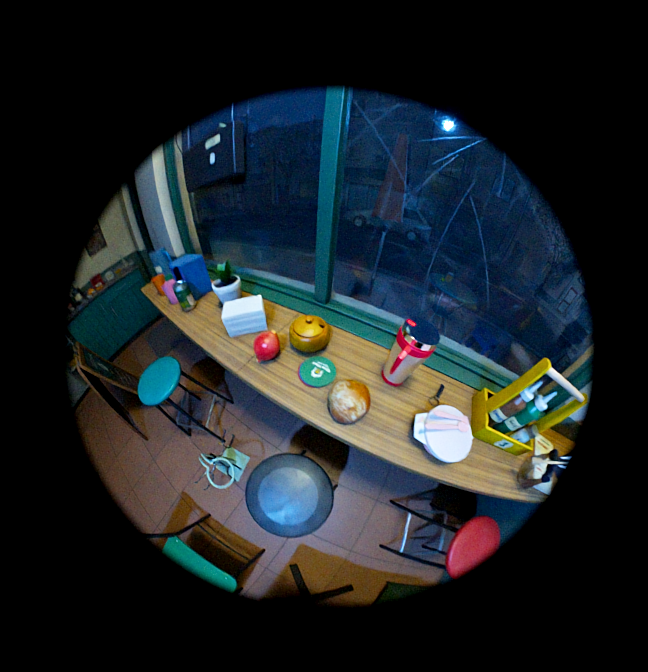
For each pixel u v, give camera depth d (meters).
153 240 0.833
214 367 1.476
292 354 0.474
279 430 1.177
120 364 1.297
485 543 0.242
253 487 0.437
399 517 0.790
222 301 0.563
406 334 0.310
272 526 0.358
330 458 1.074
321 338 0.438
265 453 1.052
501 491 0.221
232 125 0.208
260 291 0.684
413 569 0.498
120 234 0.978
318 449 1.111
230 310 0.464
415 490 0.914
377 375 0.448
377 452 0.317
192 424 1.092
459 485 0.256
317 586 0.447
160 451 0.877
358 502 0.874
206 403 1.232
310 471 0.496
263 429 1.167
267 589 0.386
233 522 0.692
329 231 0.422
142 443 0.862
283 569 0.520
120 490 0.510
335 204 0.370
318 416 0.365
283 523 0.368
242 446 1.060
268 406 1.294
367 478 0.987
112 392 1.049
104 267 0.966
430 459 0.303
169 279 0.589
